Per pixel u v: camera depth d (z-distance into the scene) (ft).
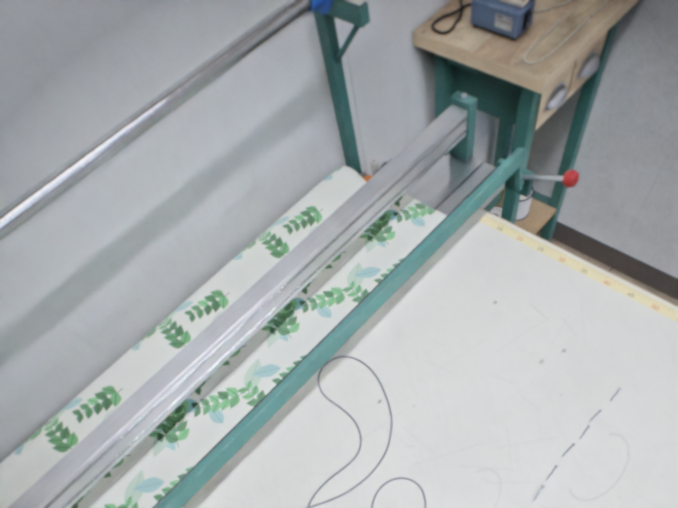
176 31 2.427
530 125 3.725
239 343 2.505
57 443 2.712
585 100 4.373
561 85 3.716
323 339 2.410
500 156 5.511
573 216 5.811
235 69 2.776
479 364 2.569
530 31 3.439
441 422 2.462
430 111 4.393
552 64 3.269
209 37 2.564
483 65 3.431
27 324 2.743
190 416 2.638
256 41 2.323
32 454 2.685
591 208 5.550
